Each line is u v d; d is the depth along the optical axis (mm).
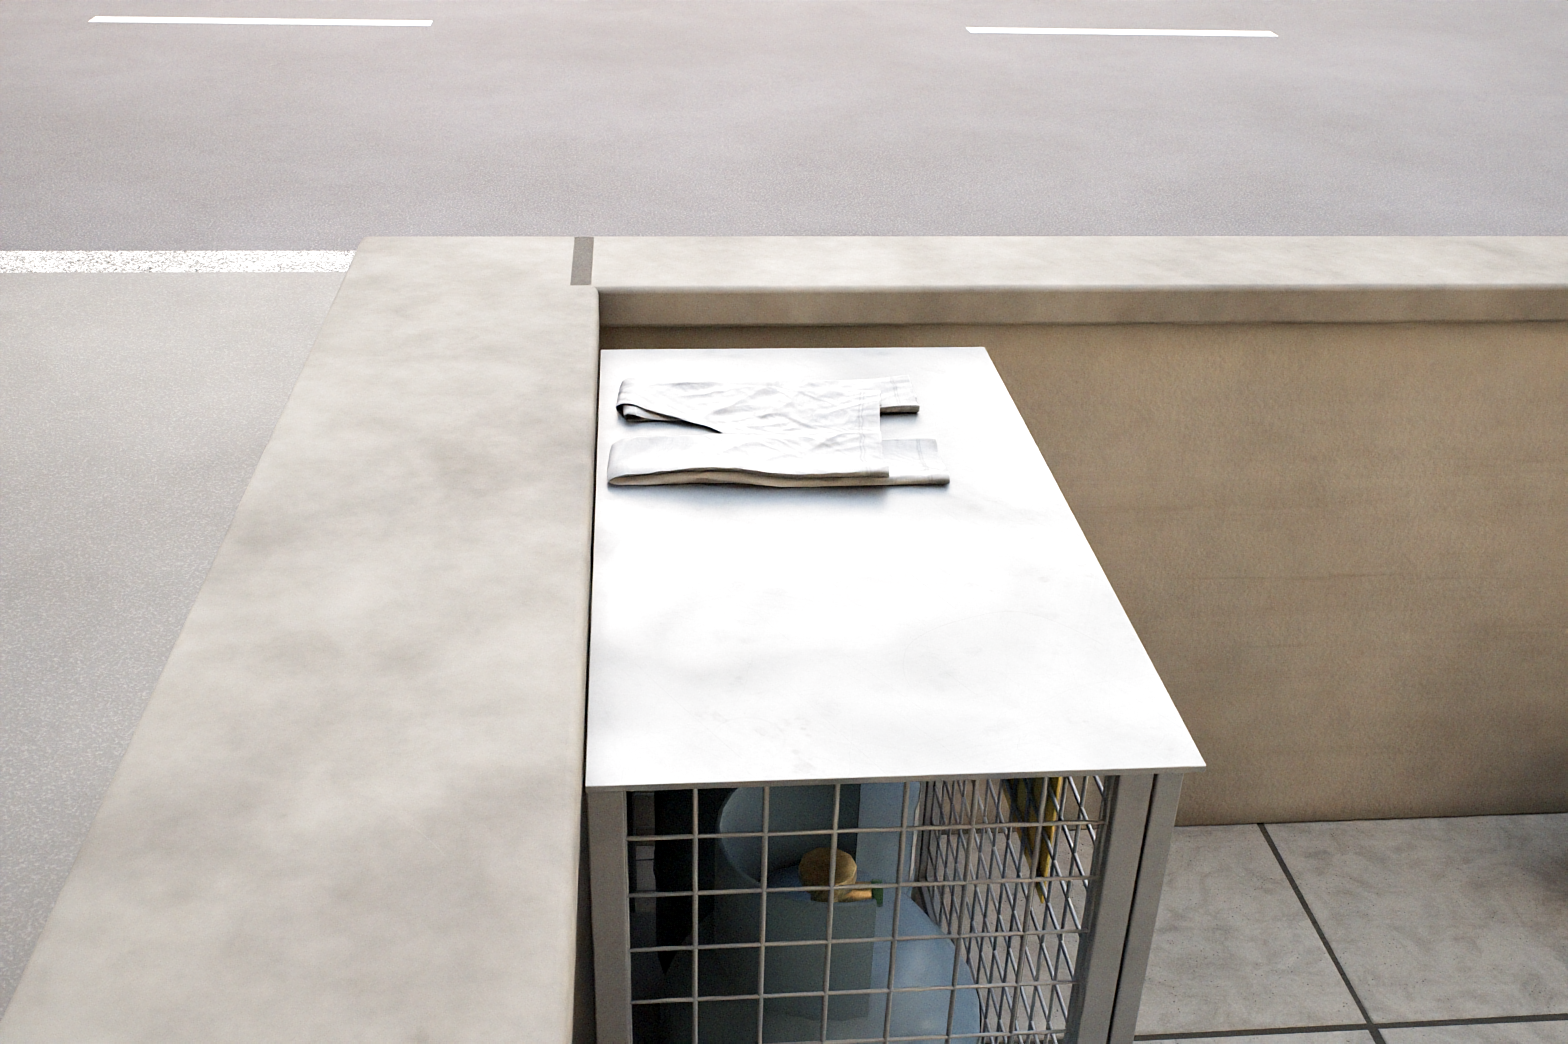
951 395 1634
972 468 1484
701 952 1421
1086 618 1251
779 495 1423
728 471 1439
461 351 1585
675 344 1823
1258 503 2000
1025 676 1176
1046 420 1915
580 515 1287
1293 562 2049
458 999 816
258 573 1189
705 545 1338
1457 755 2235
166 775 972
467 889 889
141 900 874
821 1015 1205
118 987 816
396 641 1112
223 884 887
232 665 1080
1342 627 2107
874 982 1353
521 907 878
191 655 1089
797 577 1295
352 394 1484
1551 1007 1965
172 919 861
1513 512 2043
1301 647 2117
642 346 1820
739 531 1361
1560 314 1887
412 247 1863
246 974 827
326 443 1390
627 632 1213
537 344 1608
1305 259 1922
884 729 1111
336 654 1096
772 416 1563
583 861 1551
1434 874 2181
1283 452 1967
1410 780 2249
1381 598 2090
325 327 1631
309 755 994
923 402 1616
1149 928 1176
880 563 1319
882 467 1431
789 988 1321
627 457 1454
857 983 1316
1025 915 1173
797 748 1088
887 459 1488
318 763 987
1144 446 1945
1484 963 2030
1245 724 2172
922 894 2055
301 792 961
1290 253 1941
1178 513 1997
